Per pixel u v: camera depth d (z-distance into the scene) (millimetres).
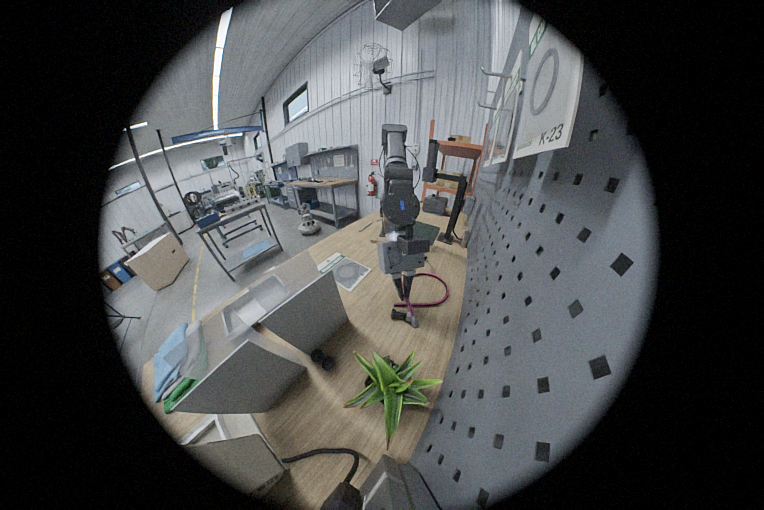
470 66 726
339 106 1851
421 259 262
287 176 4026
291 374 157
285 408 123
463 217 872
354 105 1742
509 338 87
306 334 185
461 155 1180
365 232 637
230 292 1174
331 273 193
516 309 96
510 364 68
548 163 81
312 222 2523
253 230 2615
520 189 150
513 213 165
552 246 71
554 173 72
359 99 1625
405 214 190
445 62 821
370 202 2712
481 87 825
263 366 109
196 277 1237
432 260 472
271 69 1574
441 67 882
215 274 1367
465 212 699
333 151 2465
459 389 111
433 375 187
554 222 72
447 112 1216
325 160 2713
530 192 120
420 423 121
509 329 93
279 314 133
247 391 86
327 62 1366
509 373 63
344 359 214
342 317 265
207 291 1098
